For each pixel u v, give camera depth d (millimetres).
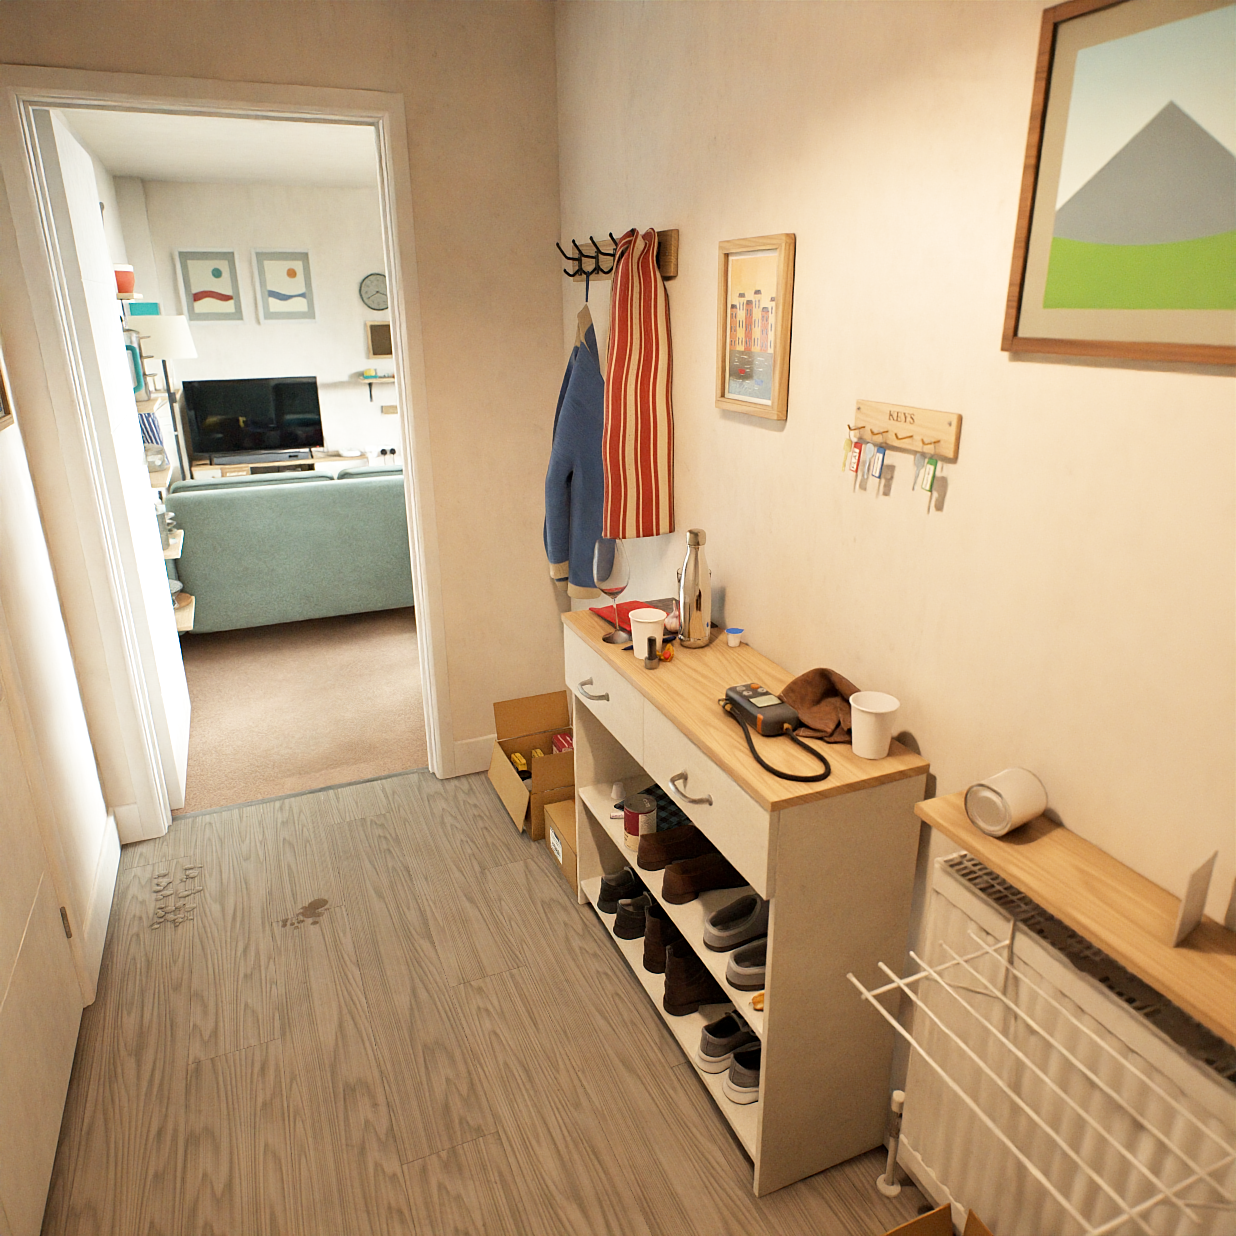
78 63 2160
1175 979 967
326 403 6883
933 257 1332
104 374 2554
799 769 1448
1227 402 968
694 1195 1652
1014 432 1238
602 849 2425
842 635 1671
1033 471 1217
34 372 2313
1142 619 1096
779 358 1690
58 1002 1900
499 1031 2028
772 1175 1642
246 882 2560
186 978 2197
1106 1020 1105
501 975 2197
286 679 3942
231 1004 2114
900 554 1490
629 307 2076
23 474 2263
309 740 3389
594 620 2132
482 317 2705
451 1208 1633
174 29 2212
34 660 2105
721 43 1775
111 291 3029
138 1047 1994
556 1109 1831
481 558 2934
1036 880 1134
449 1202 1644
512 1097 1859
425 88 2462
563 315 2795
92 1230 1601
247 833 2797
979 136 1224
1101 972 1130
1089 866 1161
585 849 2403
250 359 6590
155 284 6052
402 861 2649
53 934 1937
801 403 1691
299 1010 2094
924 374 1383
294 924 2383
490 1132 1782
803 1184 1670
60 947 1976
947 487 1370
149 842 2756
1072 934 1204
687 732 1600
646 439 2182
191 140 4574
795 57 1568
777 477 1802
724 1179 1681
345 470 4220
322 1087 1888
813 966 1513
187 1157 1736
